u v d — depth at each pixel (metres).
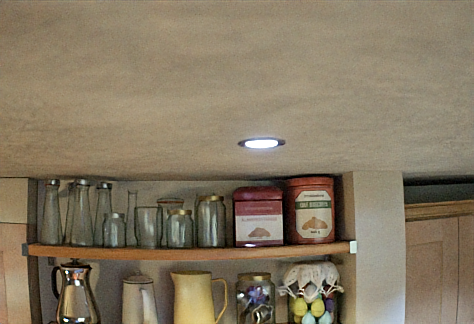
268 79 0.384
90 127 0.544
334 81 0.389
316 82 0.392
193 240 1.217
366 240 1.069
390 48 0.305
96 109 0.460
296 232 1.108
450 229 1.371
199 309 1.022
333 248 1.047
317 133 0.623
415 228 1.350
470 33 0.262
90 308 0.995
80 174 1.049
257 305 1.046
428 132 0.619
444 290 1.325
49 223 1.161
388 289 1.053
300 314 1.068
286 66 0.351
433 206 1.355
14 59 0.295
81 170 0.972
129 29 0.269
